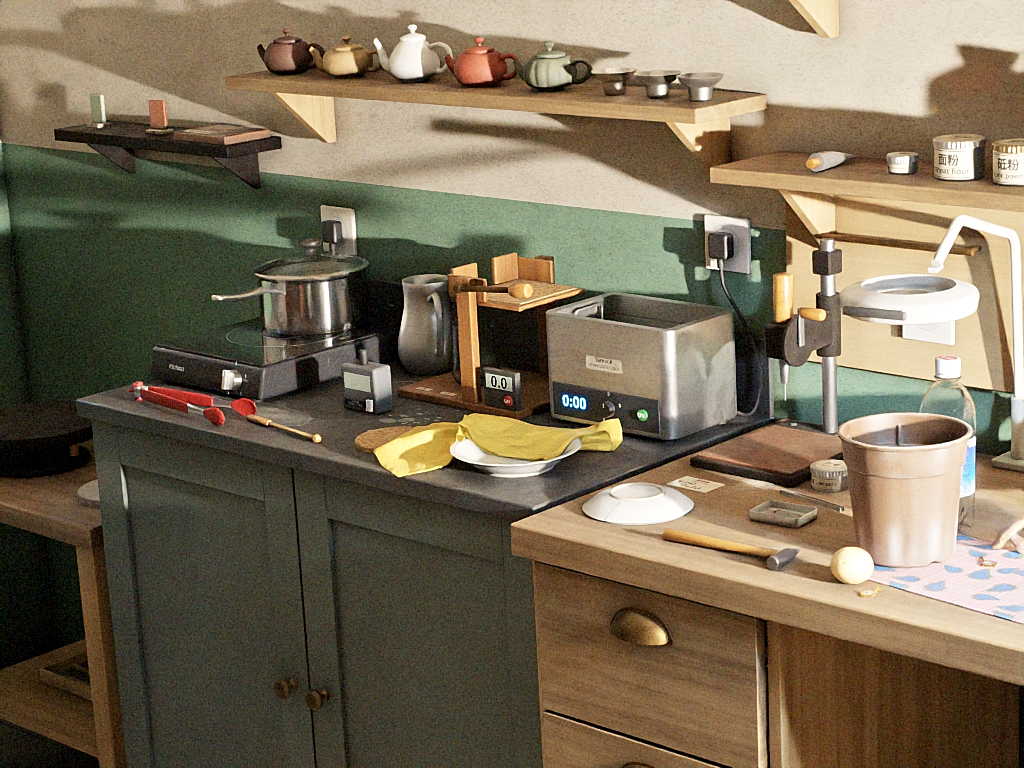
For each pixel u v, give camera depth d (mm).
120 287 4491
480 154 3714
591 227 3579
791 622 2660
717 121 3314
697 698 2809
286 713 3538
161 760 3826
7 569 4828
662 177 3455
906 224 3141
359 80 3700
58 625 4929
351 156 3933
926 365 3171
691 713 2822
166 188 4316
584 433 3246
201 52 4153
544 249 3661
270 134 4070
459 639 3226
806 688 2777
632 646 2868
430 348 3721
